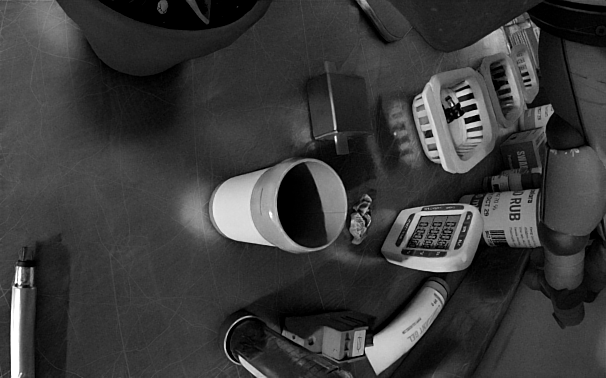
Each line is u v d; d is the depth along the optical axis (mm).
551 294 127
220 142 218
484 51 541
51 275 148
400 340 274
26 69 150
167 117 198
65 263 153
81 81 169
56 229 153
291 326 219
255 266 222
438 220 279
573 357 222
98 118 173
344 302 266
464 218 254
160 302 181
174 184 196
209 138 214
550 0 78
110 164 175
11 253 137
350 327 209
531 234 309
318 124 259
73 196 161
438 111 311
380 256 298
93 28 105
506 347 272
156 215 187
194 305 193
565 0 73
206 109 215
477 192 439
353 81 261
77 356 148
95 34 110
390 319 298
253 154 232
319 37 287
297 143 257
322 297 253
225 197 185
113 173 175
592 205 96
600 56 76
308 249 144
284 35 263
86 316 155
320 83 253
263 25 251
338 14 307
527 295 323
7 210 139
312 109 263
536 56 1640
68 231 157
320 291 252
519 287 342
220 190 198
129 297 171
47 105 156
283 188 204
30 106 151
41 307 142
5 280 134
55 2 161
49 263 148
